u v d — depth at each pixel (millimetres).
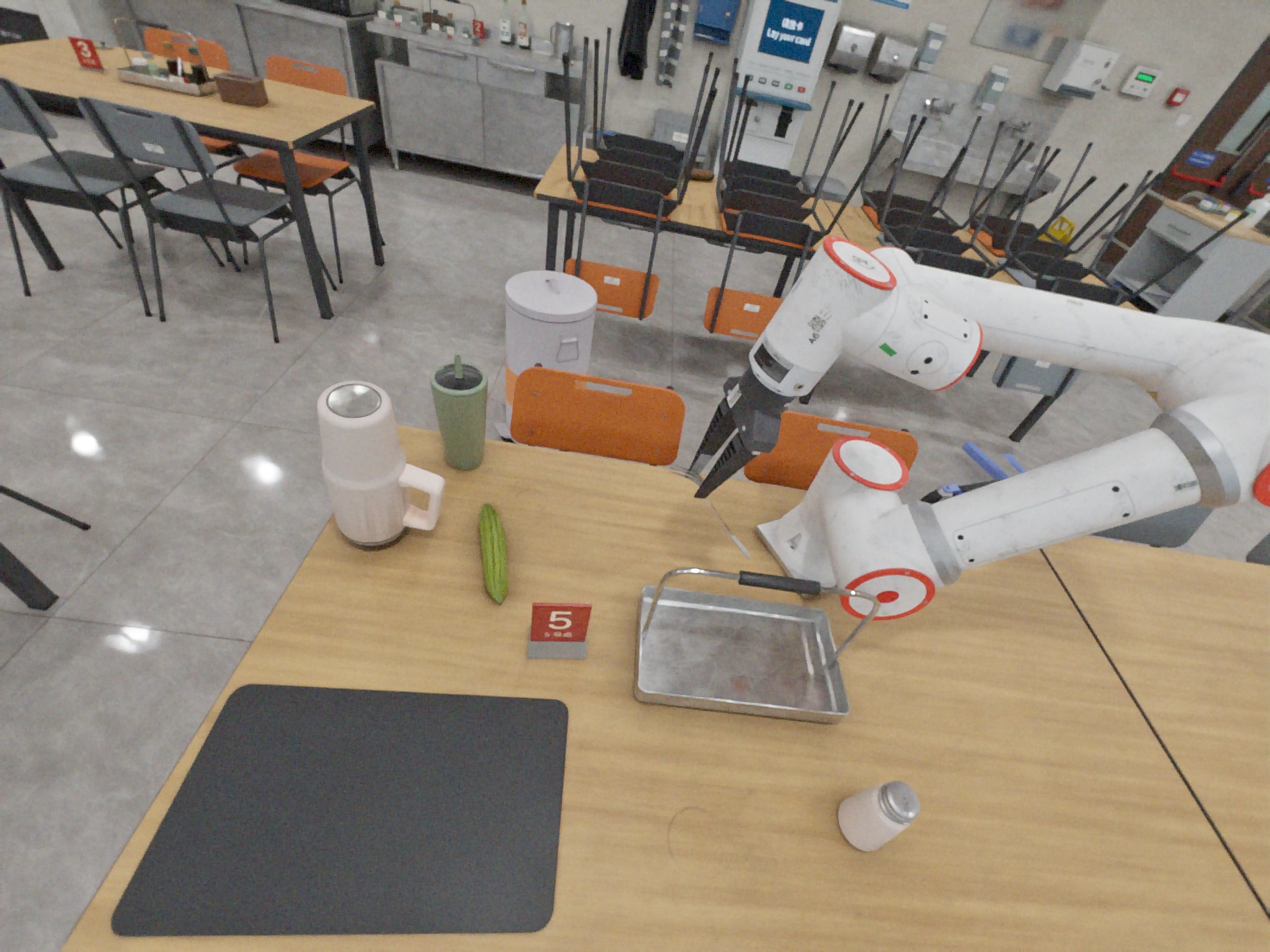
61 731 1189
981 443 2727
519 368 1847
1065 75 3572
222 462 1790
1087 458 612
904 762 716
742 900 576
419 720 643
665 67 3789
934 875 627
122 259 2520
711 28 3632
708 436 699
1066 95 3799
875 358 532
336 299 2605
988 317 598
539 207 3947
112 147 1822
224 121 1952
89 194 2039
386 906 520
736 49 3707
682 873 584
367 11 3502
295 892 516
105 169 2176
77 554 1479
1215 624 1011
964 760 733
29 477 1621
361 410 624
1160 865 680
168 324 2245
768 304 2180
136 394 1936
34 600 1329
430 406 2175
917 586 678
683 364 2753
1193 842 709
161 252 2622
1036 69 3713
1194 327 615
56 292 2262
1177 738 818
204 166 1861
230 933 488
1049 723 797
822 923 575
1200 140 4085
